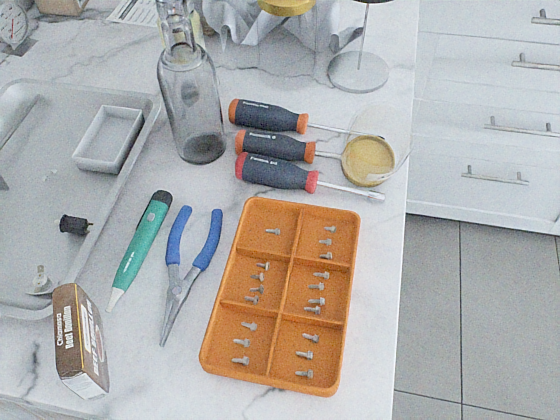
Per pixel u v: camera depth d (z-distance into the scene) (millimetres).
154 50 742
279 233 534
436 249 1584
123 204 573
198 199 574
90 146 621
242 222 528
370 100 663
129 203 574
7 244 544
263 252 508
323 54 724
